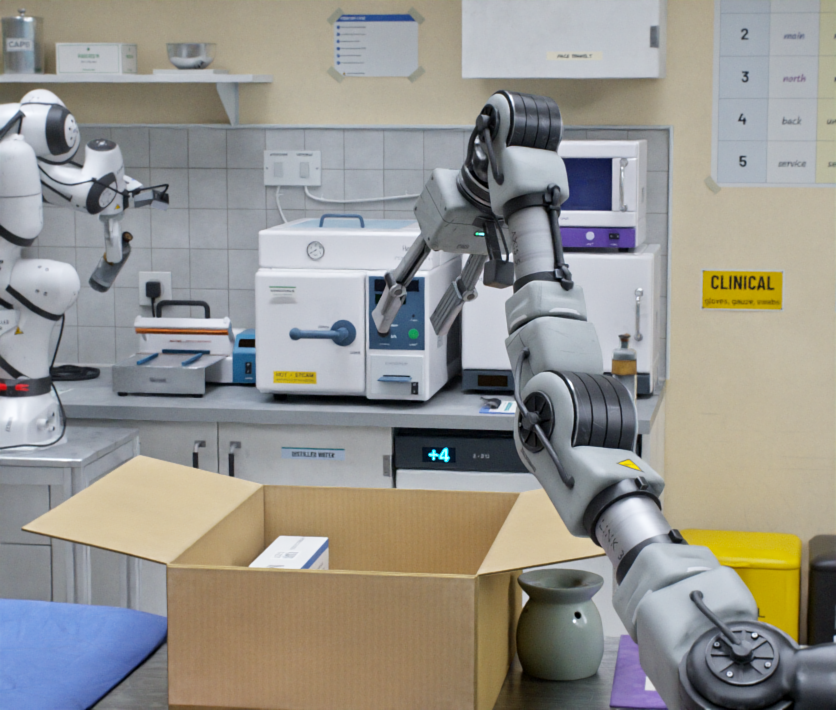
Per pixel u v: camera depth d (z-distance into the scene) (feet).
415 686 7.348
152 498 8.324
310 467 15.049
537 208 6.340
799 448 16.342
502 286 6.554
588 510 5.825
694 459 16.499
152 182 16.951
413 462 14.909
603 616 14.813
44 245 17.184
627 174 15.171
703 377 16.400
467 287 6.997
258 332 15.121
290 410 14.916
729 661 5.236
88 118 17.003
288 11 16.595
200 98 16.816
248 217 16.848
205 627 7.446
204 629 7.447
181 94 16.839
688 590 5.457
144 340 16.402
